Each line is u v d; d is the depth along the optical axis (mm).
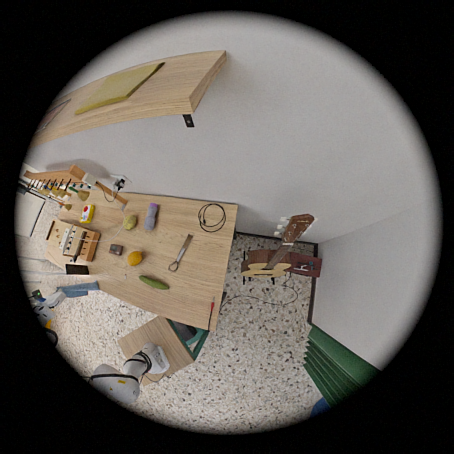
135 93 137
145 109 131
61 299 441
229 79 227
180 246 744
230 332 1211
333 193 523
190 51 180
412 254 407
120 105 130
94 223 839
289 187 559
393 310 432
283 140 352
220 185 649
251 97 258
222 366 1101
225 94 260
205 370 1093
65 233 655
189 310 637
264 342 1155
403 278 428
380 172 344
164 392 1010
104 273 721
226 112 304
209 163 509
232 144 403
